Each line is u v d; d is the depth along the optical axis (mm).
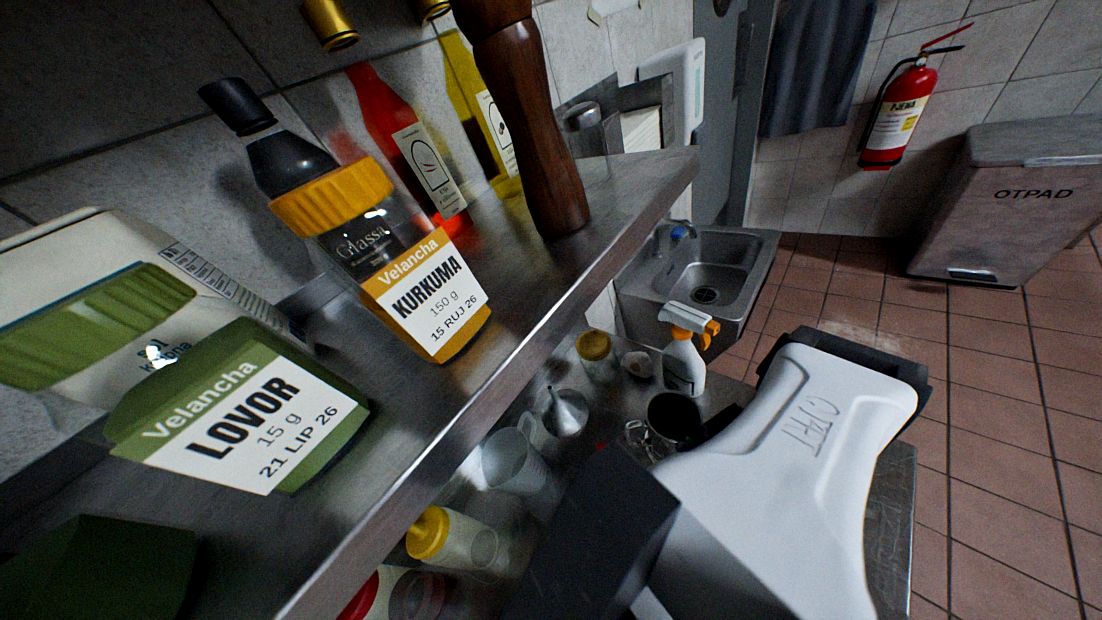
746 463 107
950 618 755
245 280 288
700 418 408
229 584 127
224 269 275
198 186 252
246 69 255
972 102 1200
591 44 547
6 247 144
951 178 1236
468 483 574
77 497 219
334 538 126
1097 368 994
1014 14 1030
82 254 152
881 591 323
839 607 71
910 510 358
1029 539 799
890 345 1260
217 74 244
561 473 528
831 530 87
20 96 189
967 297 1295
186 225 252
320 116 297
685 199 1106
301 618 117
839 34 1254
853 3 1175
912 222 1555
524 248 266
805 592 73
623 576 80
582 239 241
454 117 396
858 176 1566
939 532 860
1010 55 1084
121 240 159
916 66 1162
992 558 799
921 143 1356
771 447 114
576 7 499
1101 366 994
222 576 131
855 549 86
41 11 187
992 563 792
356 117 319
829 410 136
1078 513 803
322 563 120
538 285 214
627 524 84
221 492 170
